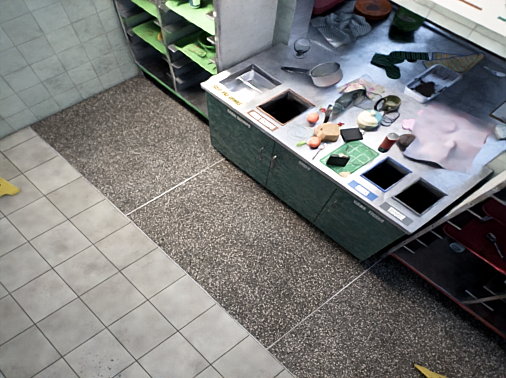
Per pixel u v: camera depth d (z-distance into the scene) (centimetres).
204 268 273.1
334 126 215.3
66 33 282.0
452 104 233.8
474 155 213.9
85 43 298.6
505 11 150.6
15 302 260.3
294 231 287.6
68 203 296.0
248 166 288.7
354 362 245.8
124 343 249.1
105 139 324.9
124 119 335.3
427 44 258.2
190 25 271.4
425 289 268.7
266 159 256.3
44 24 266.4
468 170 211.5
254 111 229.3
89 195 299.5
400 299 265.1
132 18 300.3
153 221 289.8
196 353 246.9
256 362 244.9
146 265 273.6
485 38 164.6
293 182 252.6
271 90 237.3
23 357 244.3
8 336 250.1
